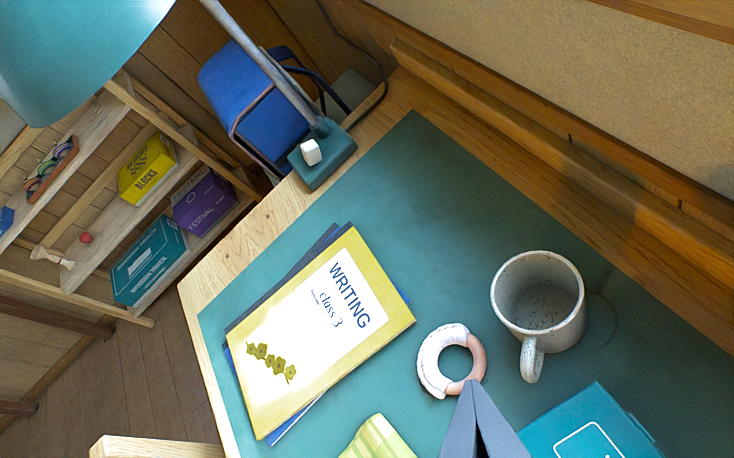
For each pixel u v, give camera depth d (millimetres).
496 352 439
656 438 345
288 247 665
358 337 519
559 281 410
